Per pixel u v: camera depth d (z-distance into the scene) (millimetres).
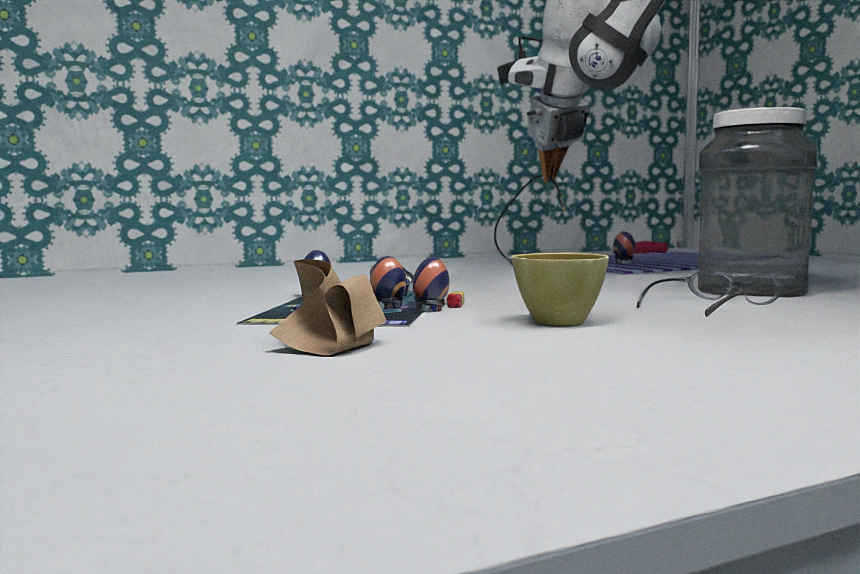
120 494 333
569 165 1819
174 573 262
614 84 1066
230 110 1459
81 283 1224
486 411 460
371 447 394
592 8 1114
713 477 348
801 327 749
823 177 1634
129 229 1402
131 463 373
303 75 1514
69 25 1324
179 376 560
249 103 1473
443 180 1675
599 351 639
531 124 1266
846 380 530
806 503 337
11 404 485
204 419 448
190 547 281
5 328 784
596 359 607
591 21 1034
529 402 479
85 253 1373
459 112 1675
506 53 1712
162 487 341
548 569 276
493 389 513
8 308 936
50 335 740
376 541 285
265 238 1515
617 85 1069
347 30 1544
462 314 854
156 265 1429
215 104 1446
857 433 411
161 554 276
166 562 270
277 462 373
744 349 642
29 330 771
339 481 347
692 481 343
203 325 793
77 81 1339
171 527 299
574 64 1072
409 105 1621
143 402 487
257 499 326
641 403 475
